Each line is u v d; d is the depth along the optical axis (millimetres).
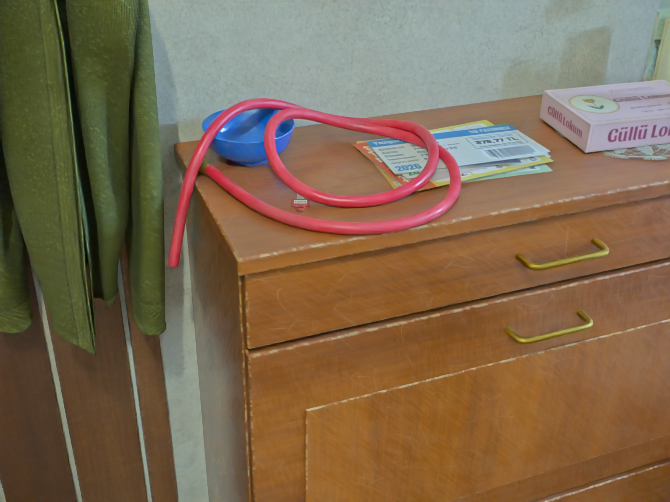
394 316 1018
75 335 1031
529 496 1310
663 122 1132
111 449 1338
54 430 1279
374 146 1105
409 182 1000
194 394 1361
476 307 1062
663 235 1125
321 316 975
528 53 1274
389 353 1045
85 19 865
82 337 1024
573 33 1287
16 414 1240
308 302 958
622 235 1096
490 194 1018
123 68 903
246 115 1126
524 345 1131
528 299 1090
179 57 1079
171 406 1356
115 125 957
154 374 1284
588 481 1350
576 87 1340
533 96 1306
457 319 1060
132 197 1051
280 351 979
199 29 1071
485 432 1187
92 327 1001
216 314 1095
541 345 1144
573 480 1333
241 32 1093
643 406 1298
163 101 1100
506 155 1089
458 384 1116
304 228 933
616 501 1411
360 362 1035
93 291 1092
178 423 1378
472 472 1221
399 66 1204
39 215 960
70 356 1225
